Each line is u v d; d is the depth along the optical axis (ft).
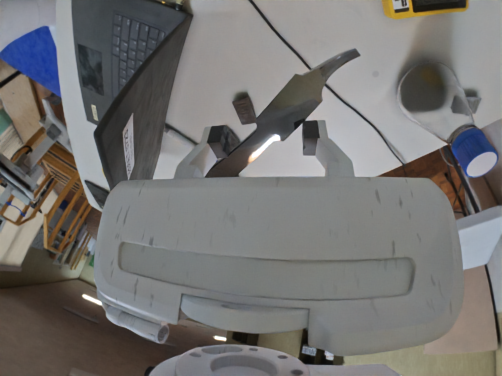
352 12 0.541
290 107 0.337
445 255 0.182
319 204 0.260
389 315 0.169
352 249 0.227
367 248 0.223
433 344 3.167
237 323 0.175
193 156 0.374
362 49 0.656
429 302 0.164
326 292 0.218
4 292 6.786
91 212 14.067
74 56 0.829
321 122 0.359
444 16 0.398
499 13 0.254
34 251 11.367
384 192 0.248
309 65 0.788
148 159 0.929
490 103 0.559
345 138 1.082
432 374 3.248
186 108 1.135
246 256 0.249
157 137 1.053
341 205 0.253
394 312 0.171
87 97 1.069
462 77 0.551
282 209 0.267
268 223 0.262
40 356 4.412
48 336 6.400
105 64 0.847
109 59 0.820
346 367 0.260
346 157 0.312
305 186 0.275
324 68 0.287
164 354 13.448
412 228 0.218
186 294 0.240
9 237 7.327
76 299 16.908
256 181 0.295
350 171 0.299
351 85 0.812
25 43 1.279
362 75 0.754
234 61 0.842
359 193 0.255
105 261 0.280
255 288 0.236
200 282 0.251
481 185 2.205
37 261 12.258
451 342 2.809
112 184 0.409
